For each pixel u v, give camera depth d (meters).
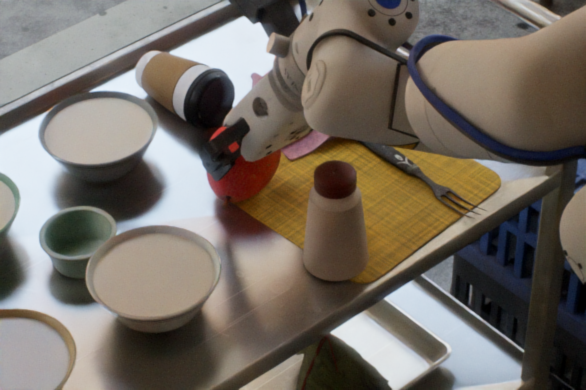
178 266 1.344
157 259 1.352
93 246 1.427
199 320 1.355
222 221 1.455
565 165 1.468
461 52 1.012
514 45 0.958
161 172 1.513
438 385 1.696
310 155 1.525
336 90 1.160
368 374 1.650
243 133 1.350
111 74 1.641
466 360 1.724
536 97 0.926
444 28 3.096
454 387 1.693
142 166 1.521
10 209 1.408
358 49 1.175
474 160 1.513
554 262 1.557
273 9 1.320
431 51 1.056
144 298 1.314
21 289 1.390
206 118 1.541
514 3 1.479
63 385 1.235
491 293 2.240
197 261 1.348
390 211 1.458
